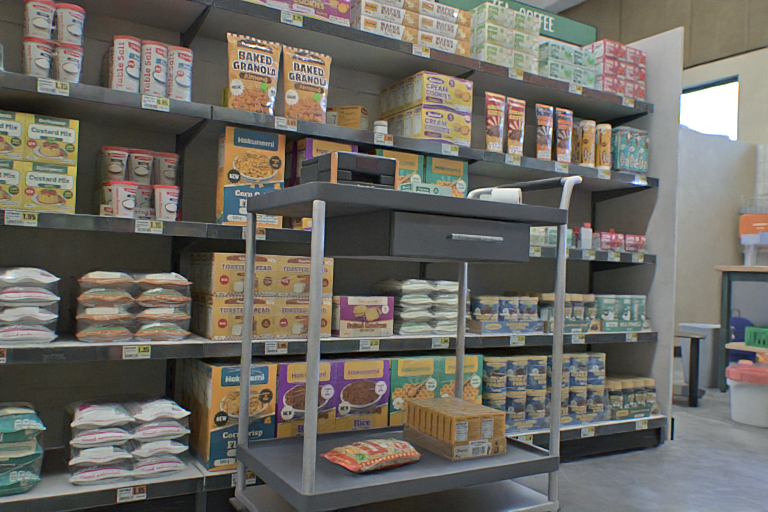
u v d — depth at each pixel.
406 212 1.426
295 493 1.333
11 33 1.930
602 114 3.046
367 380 2.072
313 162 1.604
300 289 2.016
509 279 2.935
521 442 1.782
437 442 1.698
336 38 2.174
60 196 1.689
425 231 1.449
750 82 6.933
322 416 1.992
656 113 2.939
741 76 7.021
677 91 2.851
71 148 1.701
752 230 6.381
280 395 1.922
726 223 6.592
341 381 2.025
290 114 2.038
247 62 1.962
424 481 1.447
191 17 2.037
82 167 2.032
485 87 2.679
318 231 1.313
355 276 2.531
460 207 1.491
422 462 1.619
